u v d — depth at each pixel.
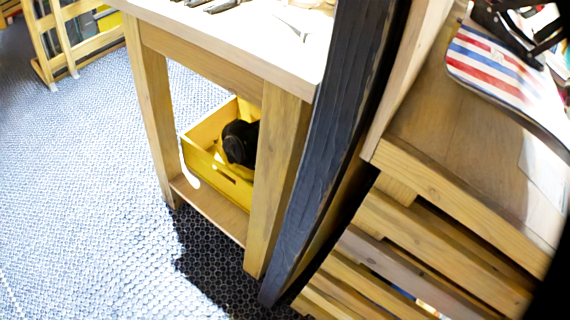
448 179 0.309
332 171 0.418
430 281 0.425
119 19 2.116
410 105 0.405
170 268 1.096
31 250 1.090
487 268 0.318
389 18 0.255
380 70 0.318
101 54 2.122
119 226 1.215
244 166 1.020
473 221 0.299
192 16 0.539
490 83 0.330
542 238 0.225
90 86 1.880
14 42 2.434
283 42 0.473
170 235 1.194
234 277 1.079
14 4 2.681
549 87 0.347
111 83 1.901
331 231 1.061
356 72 0.312
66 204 1.274
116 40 2.225
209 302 1.006
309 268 1.097
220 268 1.105
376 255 0.493
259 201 0.732
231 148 1.014
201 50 0.591
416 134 0.363
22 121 1.651
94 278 1.038
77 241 1.150
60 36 1.731
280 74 0.435
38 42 1.623
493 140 0.354
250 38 0.480
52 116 1.687
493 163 0.323
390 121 0.380
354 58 0.305
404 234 0.420
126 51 2.177
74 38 2.065
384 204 0.424
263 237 0.824
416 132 0.366
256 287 1.049
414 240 0.409
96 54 2.091
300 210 0.522
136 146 1.526
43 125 1.627
